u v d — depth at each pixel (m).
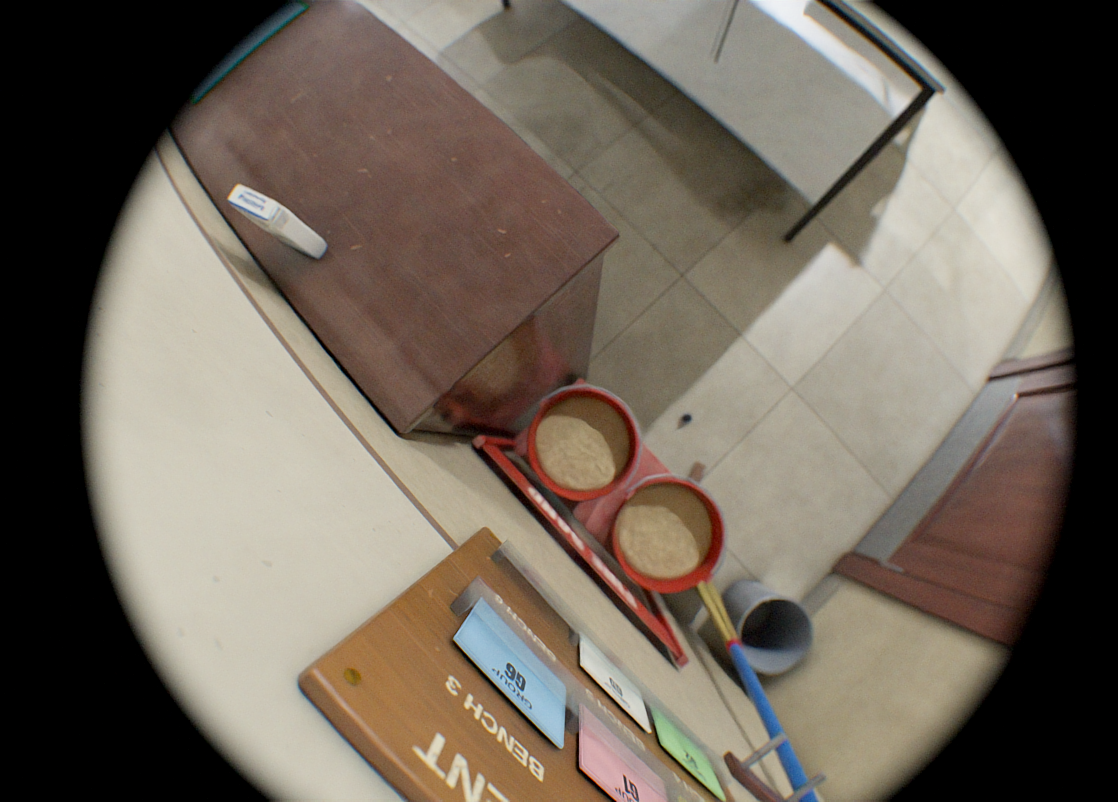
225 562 0.170
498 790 0.179
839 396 1.608
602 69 1.746
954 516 1.249
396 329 0.520
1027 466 1.115
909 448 1.589
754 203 1.684
